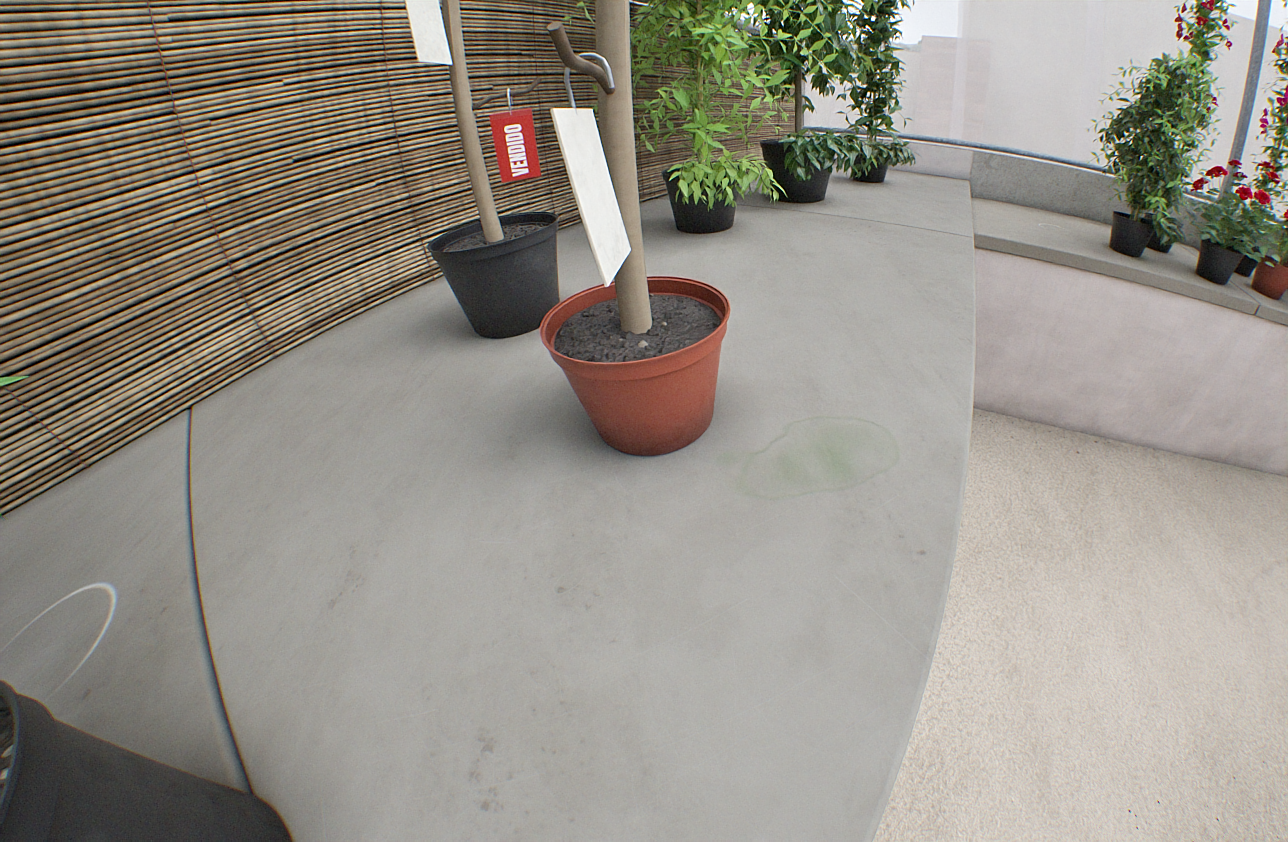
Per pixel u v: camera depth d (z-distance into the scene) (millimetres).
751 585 216
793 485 287
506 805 91
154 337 224
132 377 199
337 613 150
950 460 303
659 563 227
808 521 258
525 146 418
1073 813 346
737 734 139
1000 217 1439
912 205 1147
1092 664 622
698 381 285
